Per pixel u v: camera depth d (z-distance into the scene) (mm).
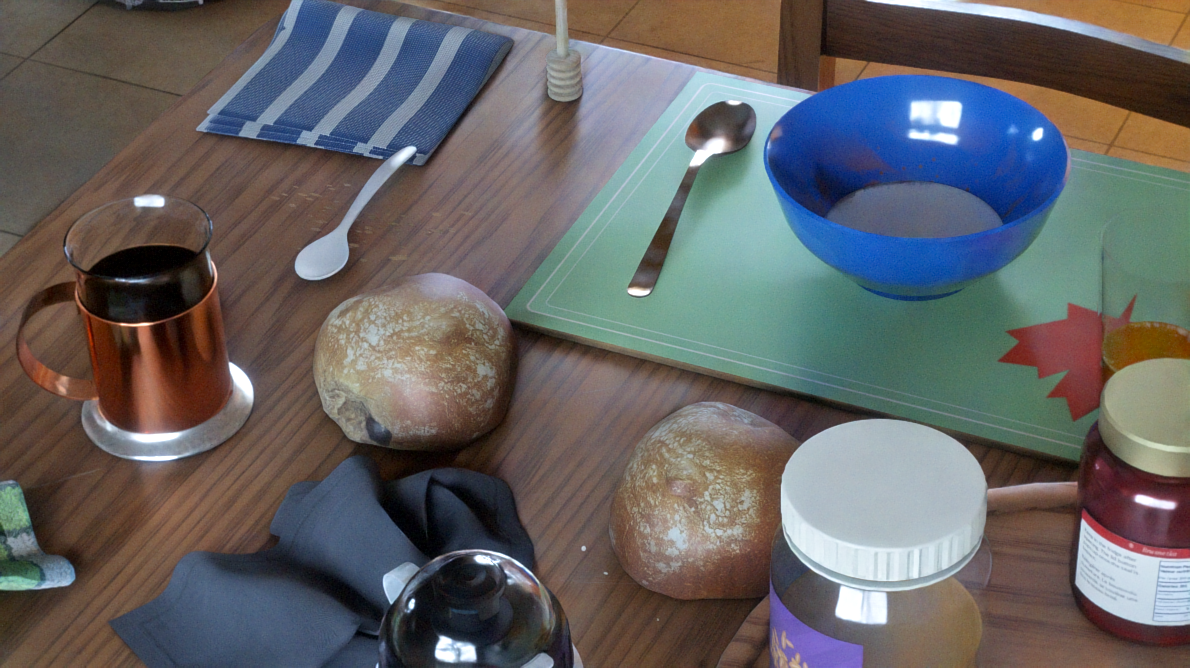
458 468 1181
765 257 1348
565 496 1207
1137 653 1063
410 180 1426
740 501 1123
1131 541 1031
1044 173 1316
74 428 1261
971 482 975
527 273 1352
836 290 1322
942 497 969
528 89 1498
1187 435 1011
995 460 1217
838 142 1361
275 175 1435
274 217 1402
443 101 1479
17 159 2847
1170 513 1018
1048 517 1133
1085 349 1275
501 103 1487
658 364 1285
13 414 1272
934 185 1364
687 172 1387
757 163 1419
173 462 1237
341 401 1235
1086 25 1773
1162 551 1028
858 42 1834
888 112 1365
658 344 1291
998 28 1792
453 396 1215
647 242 1363
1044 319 1296
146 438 1238
